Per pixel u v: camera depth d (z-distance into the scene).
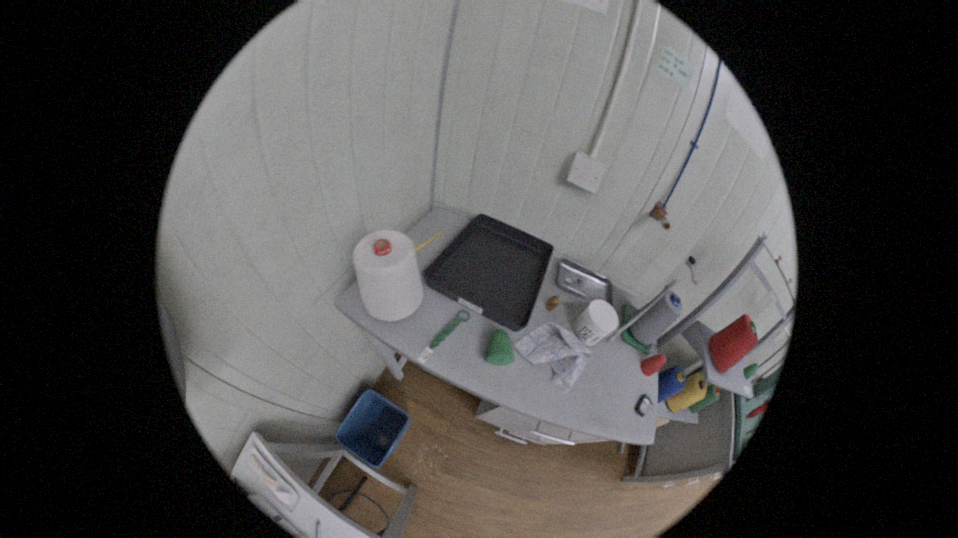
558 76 0.363
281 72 0.126
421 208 0.753
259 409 0.267
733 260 0.362
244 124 0.125
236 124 0.112
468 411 0.997
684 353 0.687
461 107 0.516
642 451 0.718
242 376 0.227
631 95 0.310
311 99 0.208
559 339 0.461
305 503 0.149
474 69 0.423
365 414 0.742
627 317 0.548
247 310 0.241
